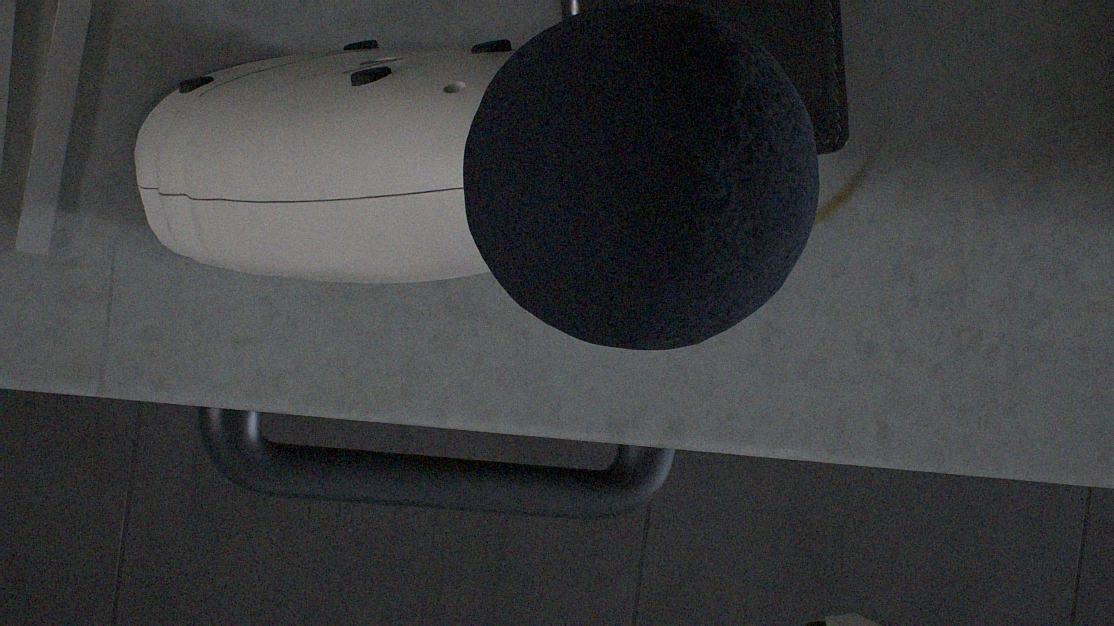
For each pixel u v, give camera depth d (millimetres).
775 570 1721
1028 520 1801
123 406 1528
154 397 601
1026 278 697
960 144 685
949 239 686
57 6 583
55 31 583
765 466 1711
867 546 1749
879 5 672
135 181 594
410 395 626
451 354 630
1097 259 706
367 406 622
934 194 683
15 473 1505
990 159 689
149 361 599
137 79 592
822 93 654
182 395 603
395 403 625
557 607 1656
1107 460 713
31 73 582
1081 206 703
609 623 1673
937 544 1772
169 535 1546
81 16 585
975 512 1783
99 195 591
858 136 672
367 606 1602
